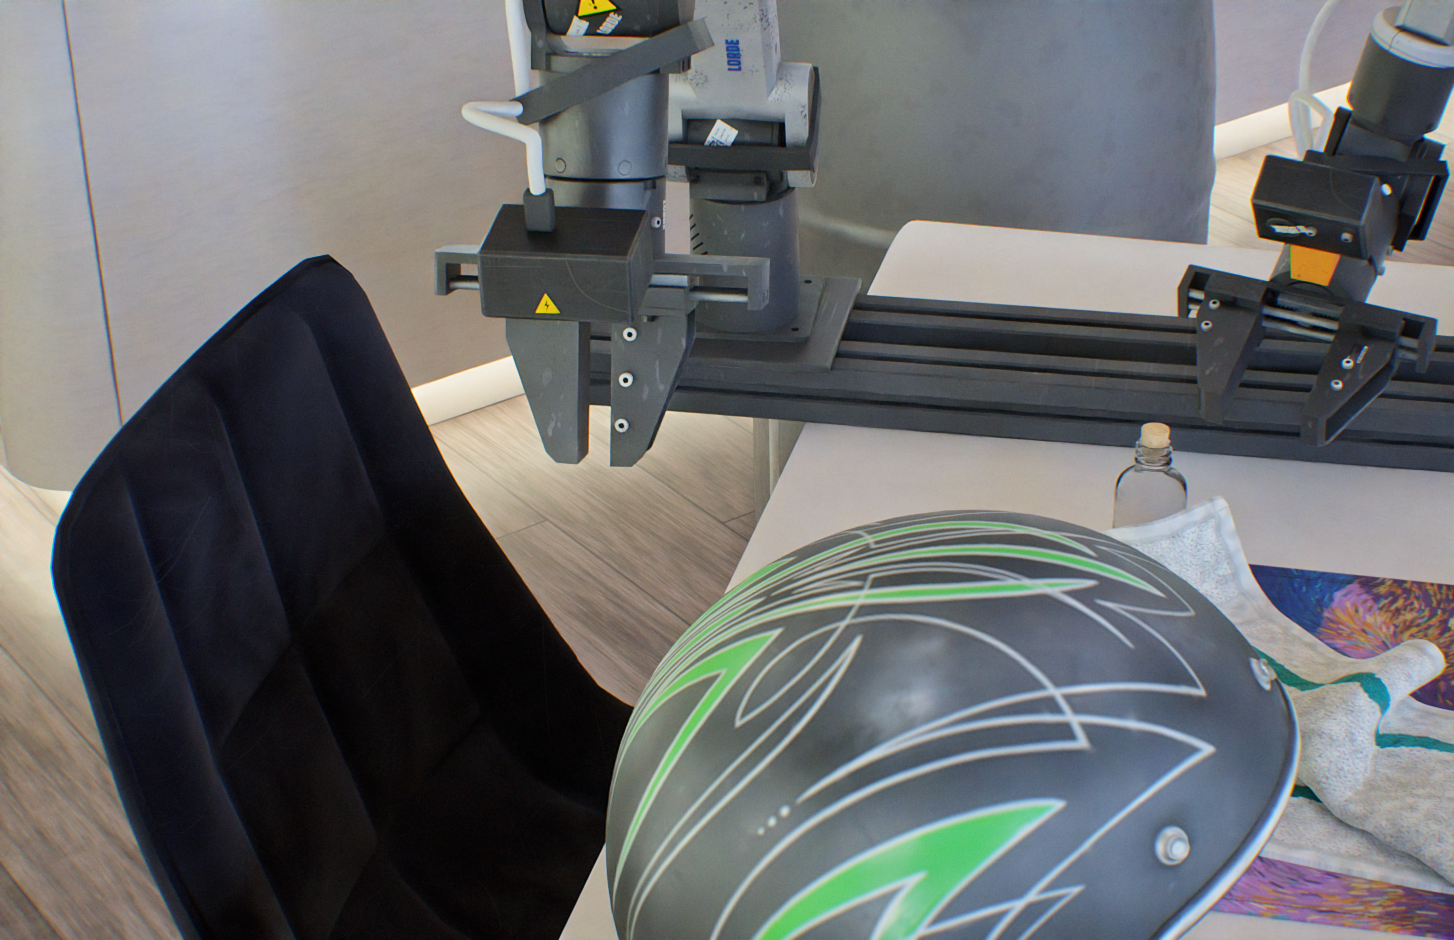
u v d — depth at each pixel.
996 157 2.567
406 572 1.779
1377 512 1.600
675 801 1.046
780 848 1.011
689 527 3.085
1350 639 1.478
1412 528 1.583
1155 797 1.005
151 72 2.839
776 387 1.711
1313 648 1.462
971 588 1.036
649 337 1.227
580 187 1.202
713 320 1.715
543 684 1.863
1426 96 1.611
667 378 1.230
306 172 2.999
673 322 1.224
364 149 3.032
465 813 1.791
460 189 3.130
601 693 1.894
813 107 1.652
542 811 1.830
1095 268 1.903
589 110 1.193
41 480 3.003
